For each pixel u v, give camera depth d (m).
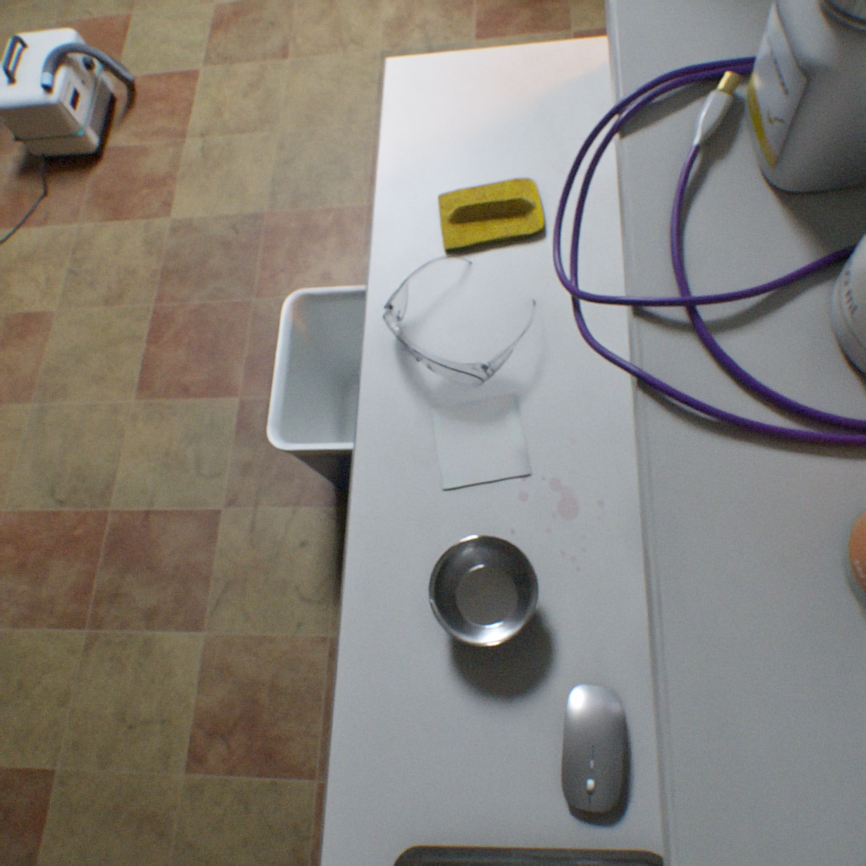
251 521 1.847
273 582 1.779
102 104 2.375
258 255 2.154
